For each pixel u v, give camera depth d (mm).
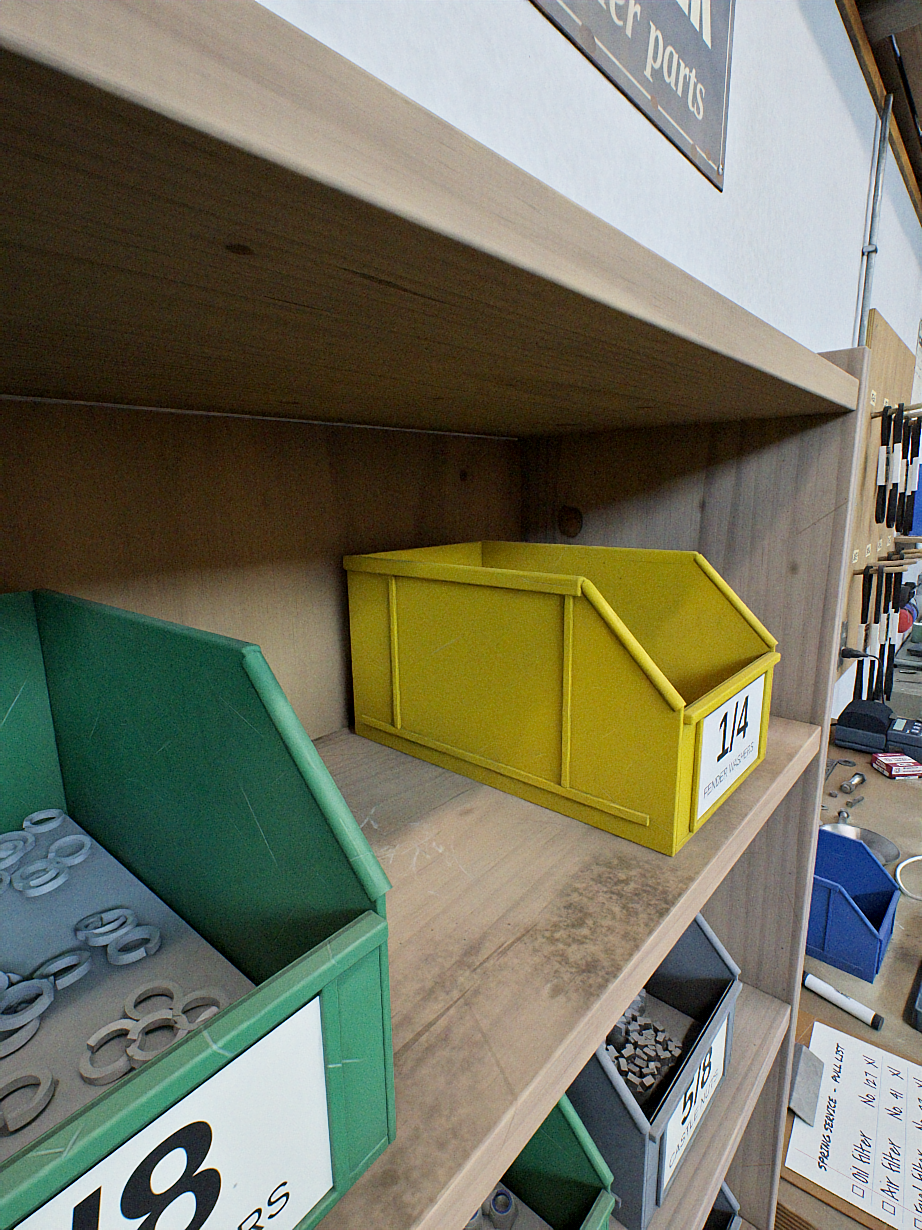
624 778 291
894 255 1792
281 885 174
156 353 199
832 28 1109
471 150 113
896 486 1693
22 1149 94
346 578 430
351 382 257
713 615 387
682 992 446
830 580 415
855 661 2161
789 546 428
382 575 384
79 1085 160
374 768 377
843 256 1362
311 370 231
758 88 889
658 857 282
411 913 247
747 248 933
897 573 2250
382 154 98
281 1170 130
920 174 1882
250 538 371
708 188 806
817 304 1254
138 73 71
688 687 406
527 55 514
